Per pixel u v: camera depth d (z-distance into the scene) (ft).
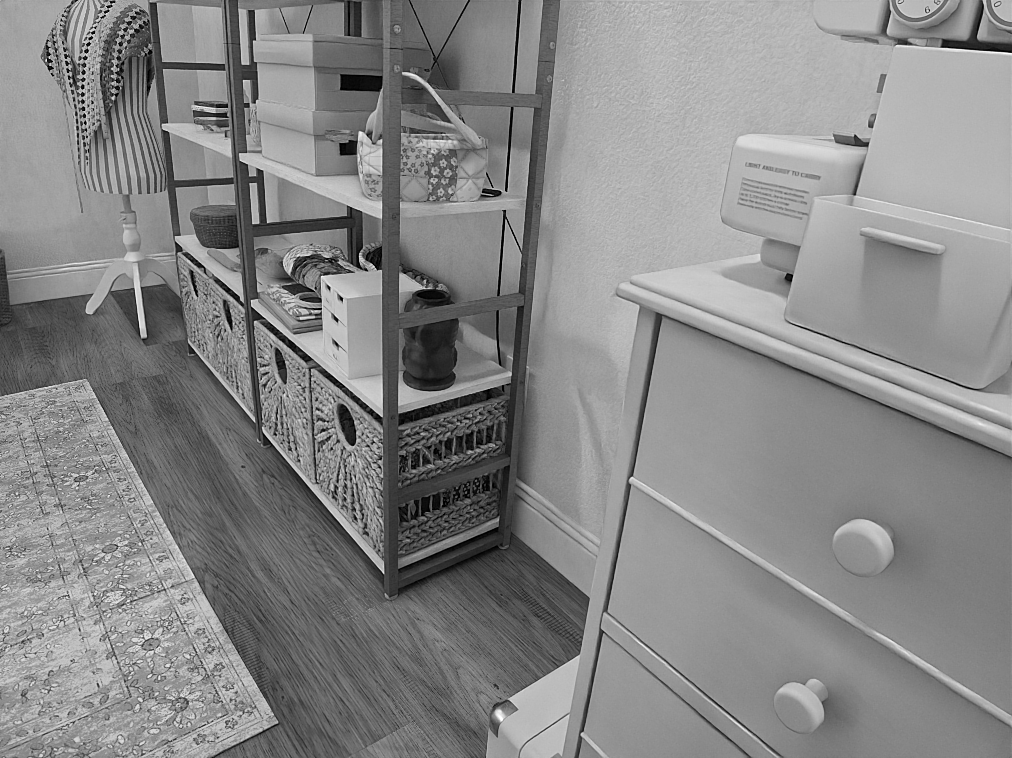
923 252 1.054
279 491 5.228
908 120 1.219
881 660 1.241
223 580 4.300
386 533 4.063
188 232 9.487
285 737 3.327
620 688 1.889
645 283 1.468
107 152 7.093
